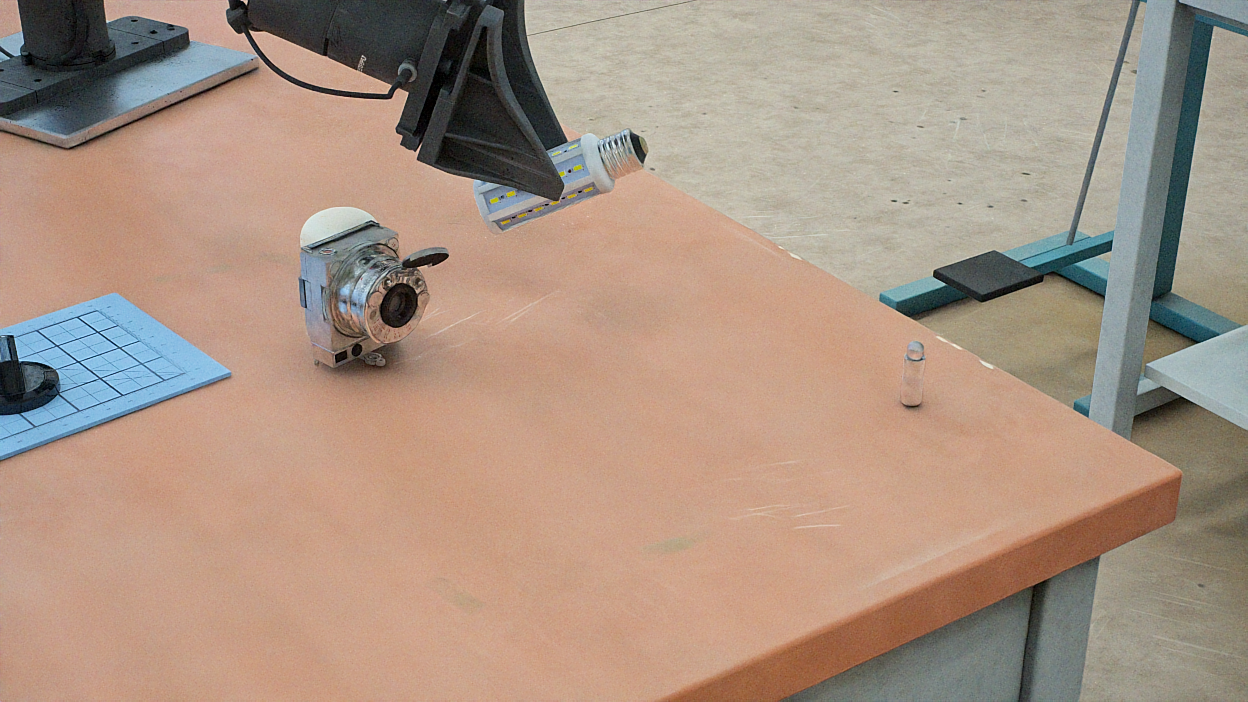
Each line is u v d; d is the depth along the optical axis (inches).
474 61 41.88
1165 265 111.04
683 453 38.29
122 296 44.56
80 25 54.94
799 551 35.19
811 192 129.11
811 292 44.79
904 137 138.05
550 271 45.79
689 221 48.41
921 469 37.76
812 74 149.93
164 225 48.15
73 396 40.09
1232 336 93.53
